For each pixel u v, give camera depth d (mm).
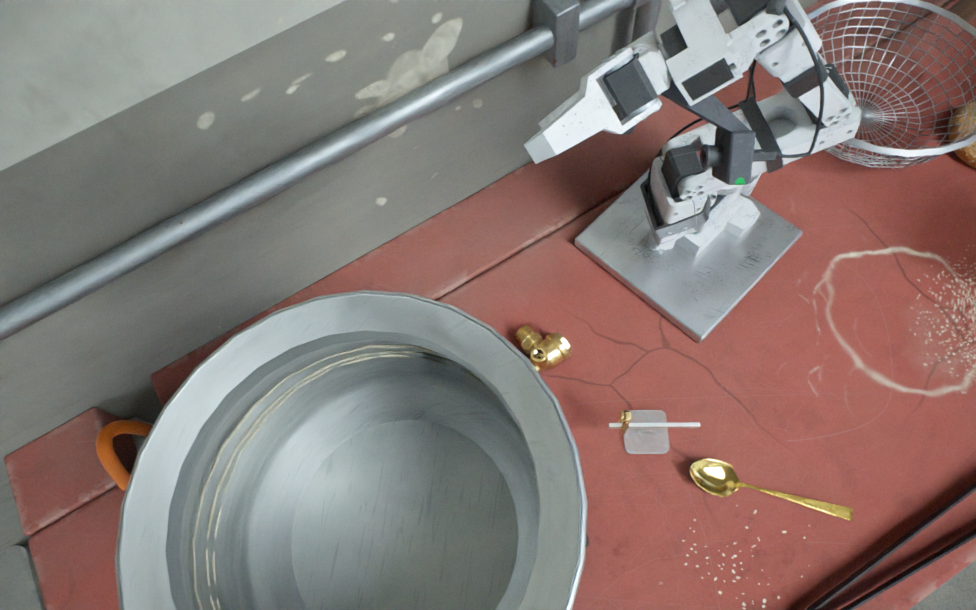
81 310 557
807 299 649
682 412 615
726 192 613
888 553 532
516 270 692
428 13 503
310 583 466
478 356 364
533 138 431
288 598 457
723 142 453
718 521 573
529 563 450
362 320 380
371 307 379
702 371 629
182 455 358
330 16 459
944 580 540
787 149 517
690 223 591
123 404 701
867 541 556
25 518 630
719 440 601
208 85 451
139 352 645
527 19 566
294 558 474
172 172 493
